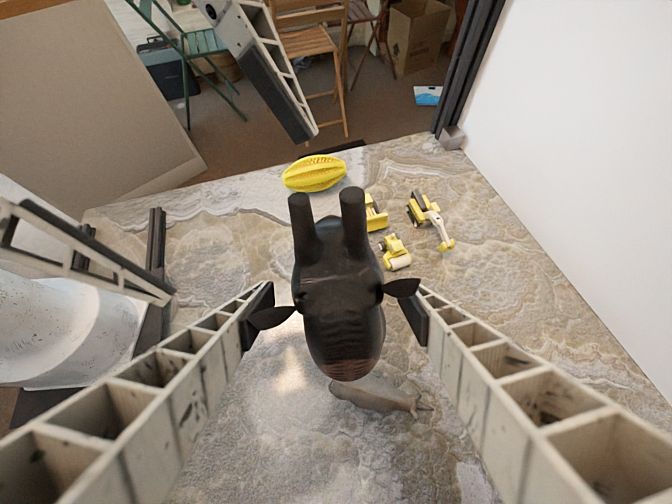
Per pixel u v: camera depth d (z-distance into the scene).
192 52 1.638
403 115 2.040
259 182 0.555
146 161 1.489
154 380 0.056
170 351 0.055
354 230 0.088
